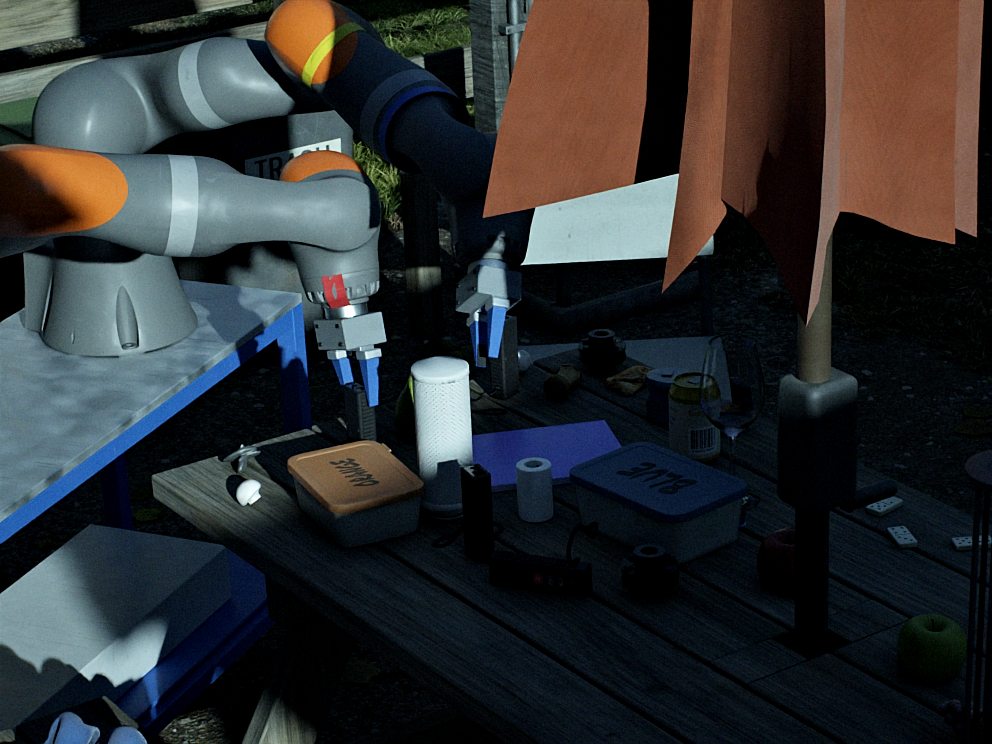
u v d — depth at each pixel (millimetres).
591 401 3527
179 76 3650
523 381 3605
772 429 3412
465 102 7648
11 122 5278
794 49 2423
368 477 3159
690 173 2564
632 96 2658
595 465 3144
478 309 3295
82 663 3733
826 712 2706
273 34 3524
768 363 5537
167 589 3947
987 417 5216
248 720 4175
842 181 2510
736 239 6286
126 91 3747
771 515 3163
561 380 3519
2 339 3921
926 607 2919
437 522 3183
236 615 4066
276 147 5457
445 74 6462
